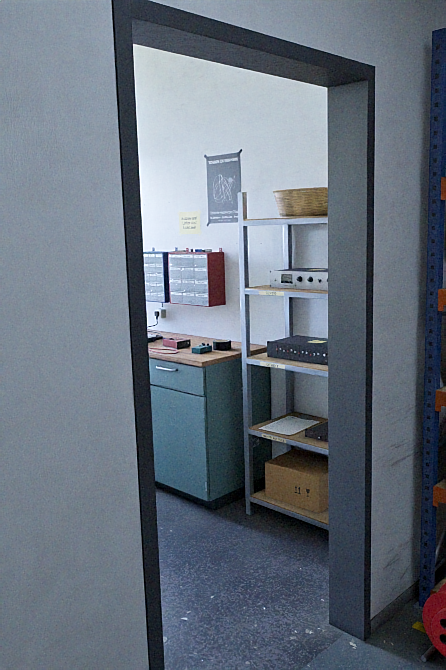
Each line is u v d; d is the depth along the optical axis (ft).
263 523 11.532
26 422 4.491
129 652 5.386
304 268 11.318
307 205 10.316
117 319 4.966
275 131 11.930
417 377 8.587
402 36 7.503
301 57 6.195
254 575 9.817
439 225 7.894
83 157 4.613
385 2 7.182
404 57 7.579
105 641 5.189
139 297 5.066
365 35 6.967
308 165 11.513
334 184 7.528
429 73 8.035
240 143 12.579
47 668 4.815
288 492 11.379
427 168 8.232
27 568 4.610
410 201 8.004
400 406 8.329
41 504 4.641
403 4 7.452
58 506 4.746
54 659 4.852
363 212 7.306
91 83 4.601
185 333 14.546
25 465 4.518
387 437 8.164
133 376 5.117
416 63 7.787
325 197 10.265
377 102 7.261
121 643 5.313
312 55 6.312
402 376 8.290
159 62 13.891
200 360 11.530
